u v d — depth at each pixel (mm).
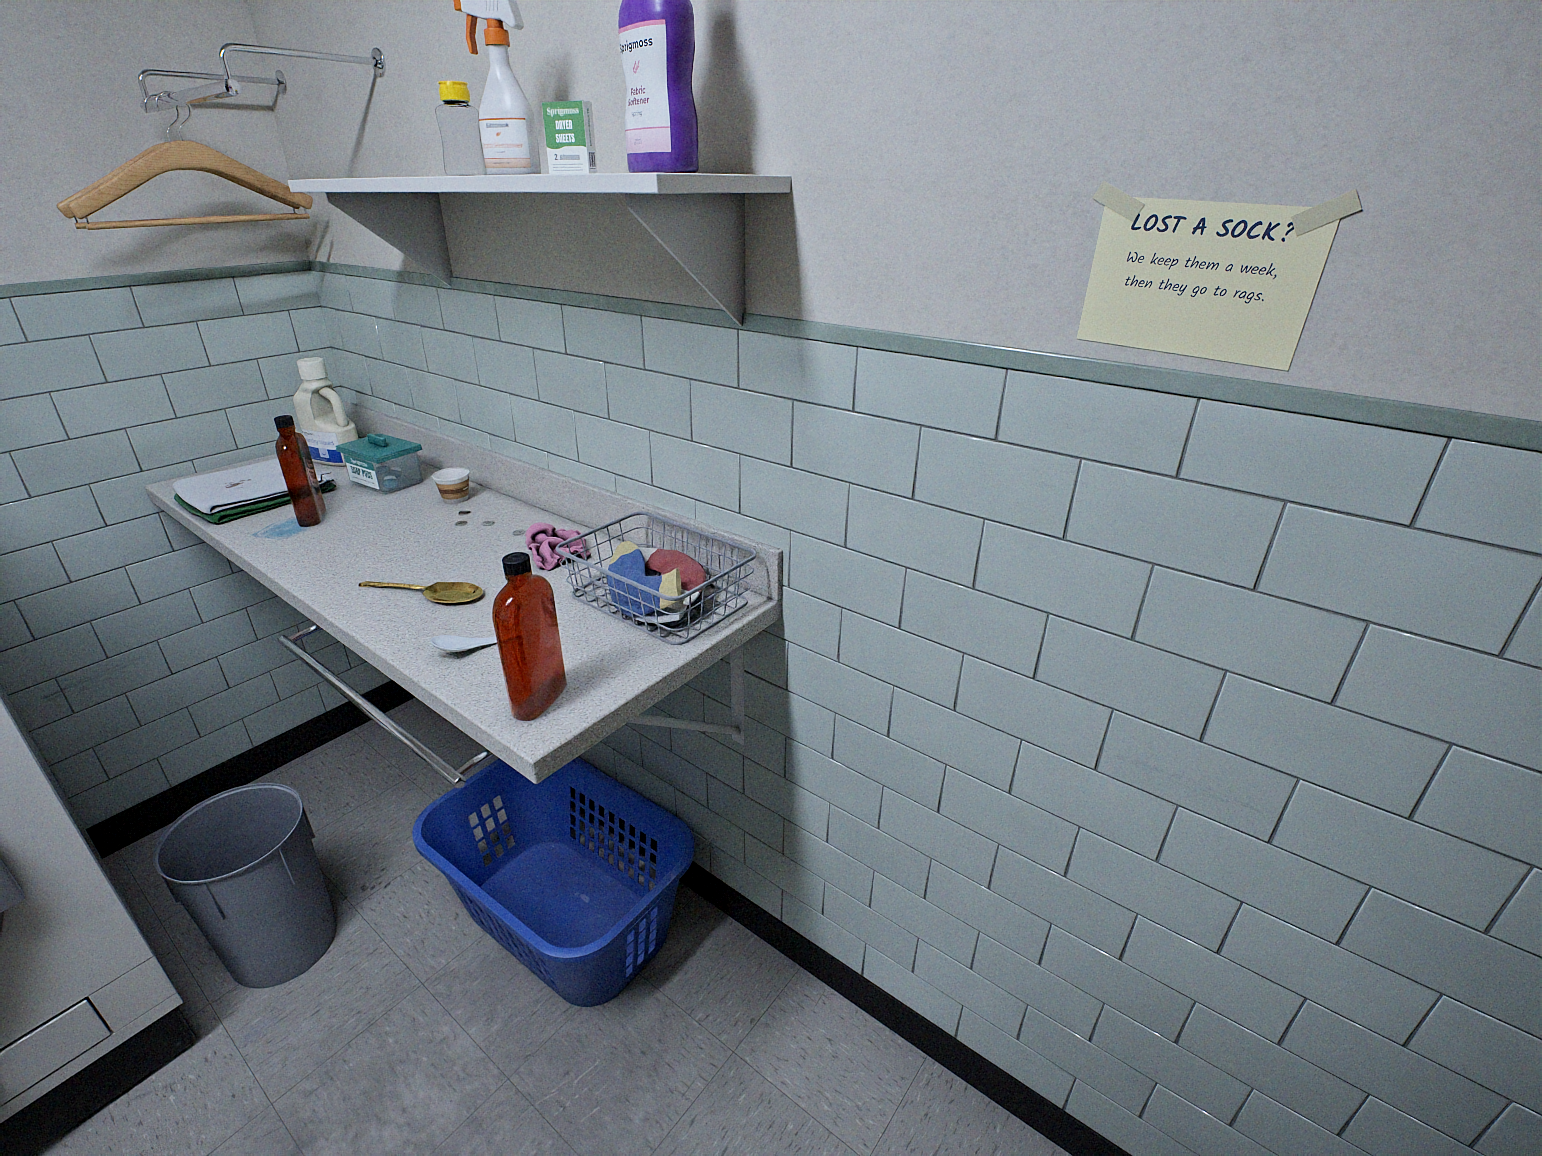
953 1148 1285
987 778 1087
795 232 959
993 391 870
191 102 1302
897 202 862
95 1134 1280
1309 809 818
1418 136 578
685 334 1136
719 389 1134
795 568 1173
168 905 1707
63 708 1675
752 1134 1304
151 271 1584
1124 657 889
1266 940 906
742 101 937
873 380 963
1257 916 902
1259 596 772
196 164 1419
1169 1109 1101
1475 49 541
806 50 861
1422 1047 832
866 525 1056
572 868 1815
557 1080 1382
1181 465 775
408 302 1598
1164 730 891
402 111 1376
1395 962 818
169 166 1386
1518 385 594
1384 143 592
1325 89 602
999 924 1181
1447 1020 804
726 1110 1339
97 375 1559
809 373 1021
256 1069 1388
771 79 902
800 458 1086
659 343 1177
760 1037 1458
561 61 1095
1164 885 968
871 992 1464
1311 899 852
